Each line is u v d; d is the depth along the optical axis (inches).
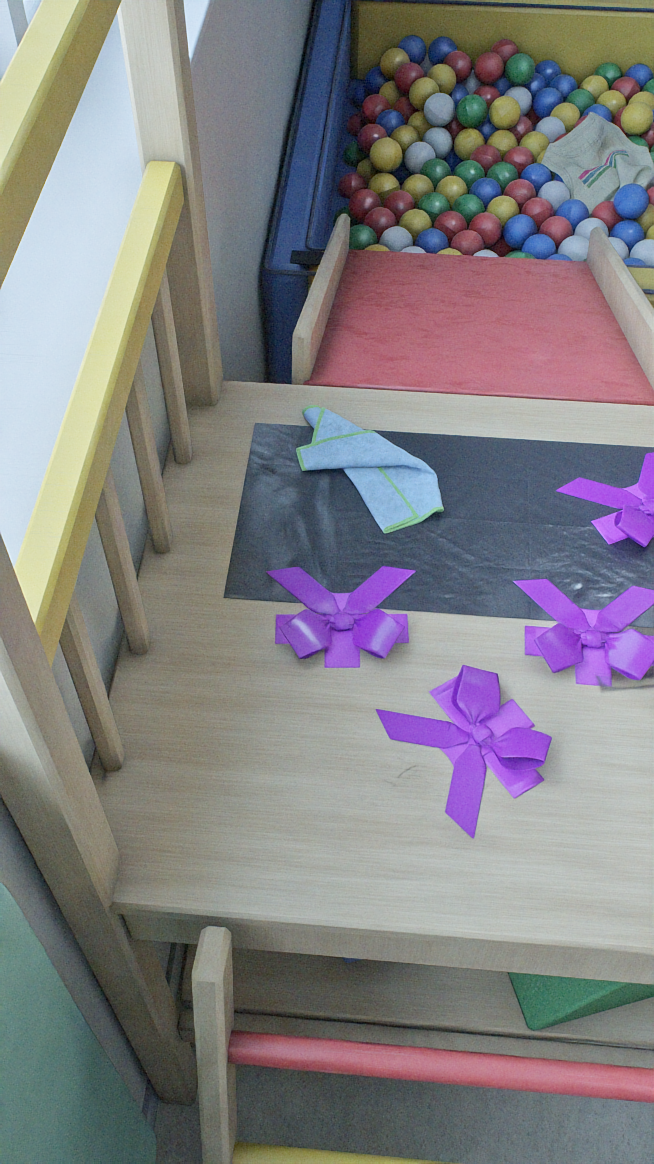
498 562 50.19
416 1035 56.71
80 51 31.43
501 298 73.85
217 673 46.71
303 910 40.52
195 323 52.28
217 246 67.80
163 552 50.67
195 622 48.30
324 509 52.14
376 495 52.19
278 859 41.71
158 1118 65.24
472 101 102.98
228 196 70.51
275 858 41.74
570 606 48.64
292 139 95.97
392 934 40.46
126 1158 51.40
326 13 108.65
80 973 46.99
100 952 44.62
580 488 52.85
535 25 111.31
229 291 73.43
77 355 40.17
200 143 60.40
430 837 42.23
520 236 95.74
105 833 39.01
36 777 32.52
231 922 40.94
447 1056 41.49
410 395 56.86
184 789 43.47
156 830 42.43
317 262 84.89
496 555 50.44
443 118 103.70
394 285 75.93
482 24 111.70
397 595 49.09
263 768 44.02
